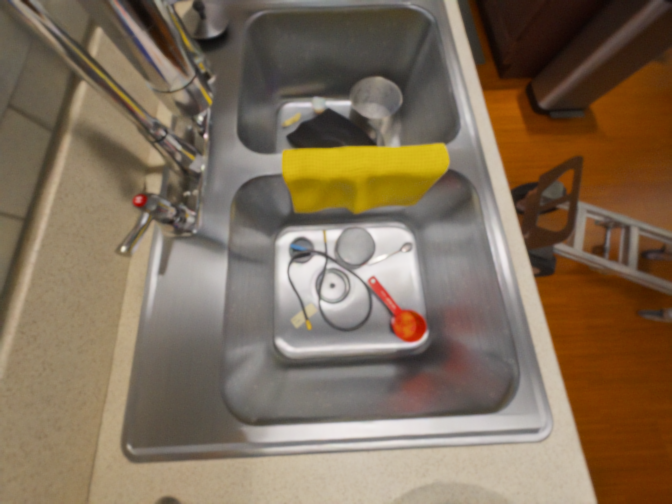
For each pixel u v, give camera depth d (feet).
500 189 1.069
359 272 1.624
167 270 0.964
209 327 0.905
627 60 3.700
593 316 3.773
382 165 1.073
